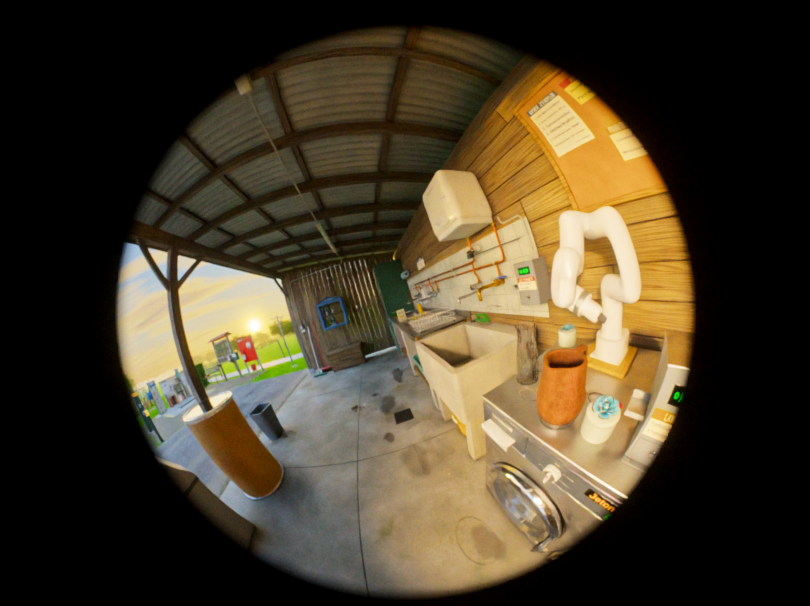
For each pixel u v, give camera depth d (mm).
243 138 344
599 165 161
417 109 584
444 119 674
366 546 279
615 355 242
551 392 234
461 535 304
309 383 3052
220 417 558
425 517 480
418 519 472
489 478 409
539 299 617
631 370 174
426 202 1003
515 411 348
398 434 1322
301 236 2130
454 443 1050
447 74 265
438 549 241
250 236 1449
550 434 223
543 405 251
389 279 3369
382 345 4065
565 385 209
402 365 2963
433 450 1039
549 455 190
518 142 426
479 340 1230
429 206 988
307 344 3655
